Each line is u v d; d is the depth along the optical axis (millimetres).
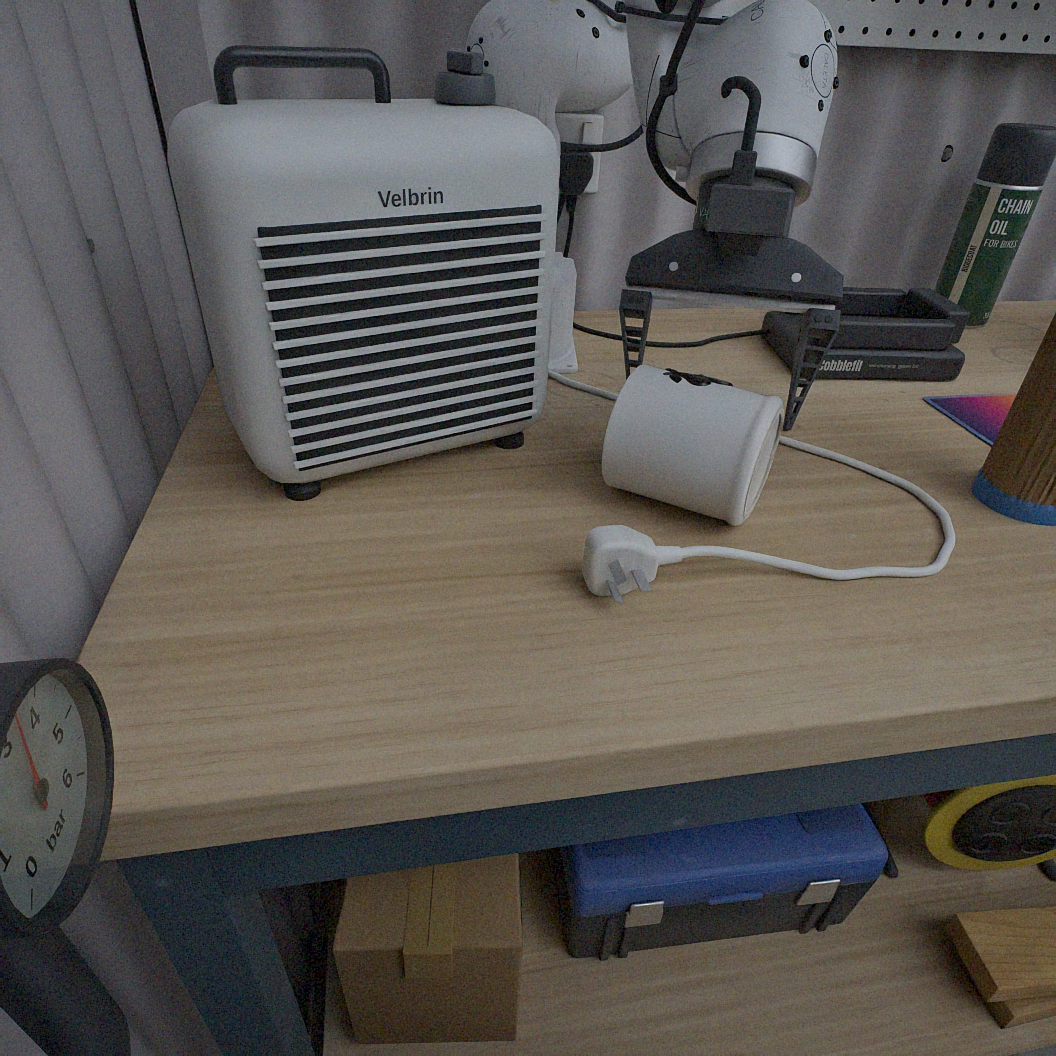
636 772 329
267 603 387
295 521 451
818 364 439
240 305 382
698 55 435
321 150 360
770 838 870
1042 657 374
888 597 410
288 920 924
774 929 942
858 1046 848
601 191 753
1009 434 474
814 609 399
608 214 776
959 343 766
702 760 333
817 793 407
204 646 359
